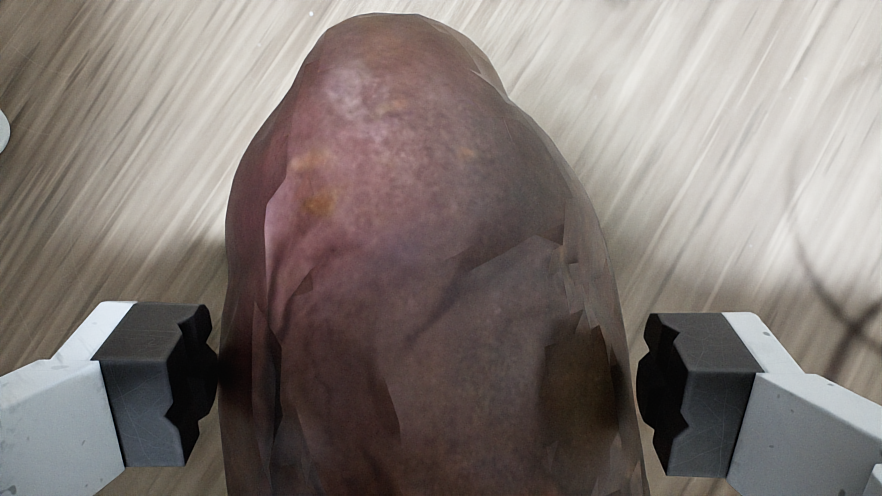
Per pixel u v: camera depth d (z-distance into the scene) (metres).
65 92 0.168
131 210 0.159
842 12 0.150
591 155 0.150
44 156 0.165
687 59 0.152
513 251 0.092
